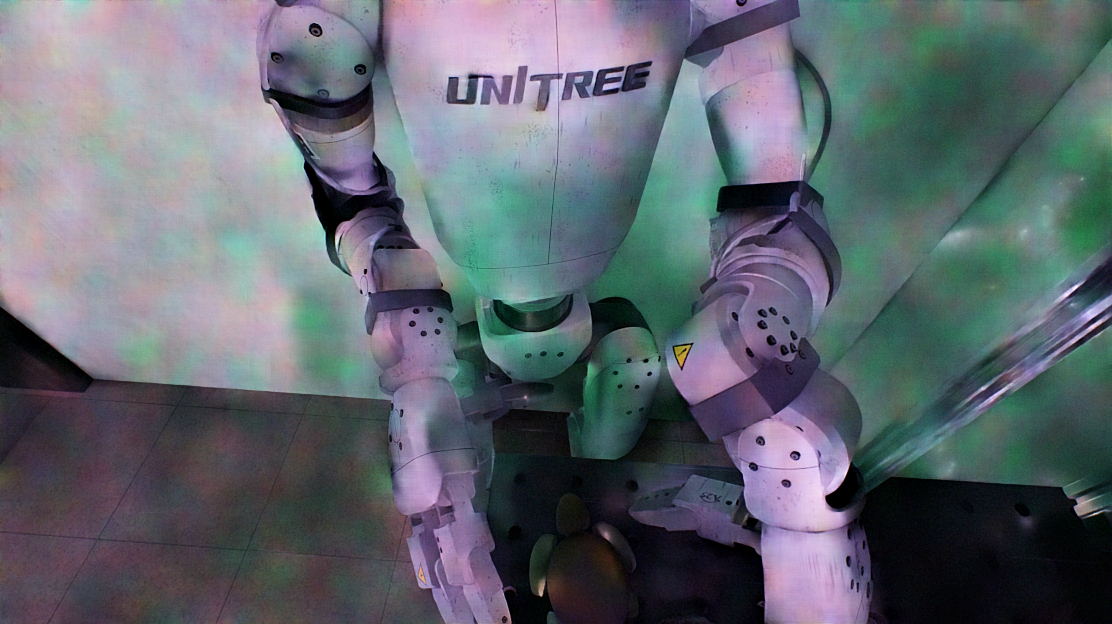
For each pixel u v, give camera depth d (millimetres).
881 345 967
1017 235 690
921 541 475
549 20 310
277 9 289
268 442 1278
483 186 380
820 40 604
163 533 1136
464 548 306
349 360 1222
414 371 354
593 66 330
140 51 662
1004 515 494
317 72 326
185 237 926
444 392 356
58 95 718
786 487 235
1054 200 641
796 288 277
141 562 1098
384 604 1066
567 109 342
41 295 1090
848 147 710
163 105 721
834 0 570
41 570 1081
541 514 477
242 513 1169
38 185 850
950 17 577
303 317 1097
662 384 1224
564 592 409
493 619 298
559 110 341
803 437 228
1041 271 652
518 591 436
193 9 618
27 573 1077
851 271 895
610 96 345
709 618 429
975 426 737
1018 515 494
